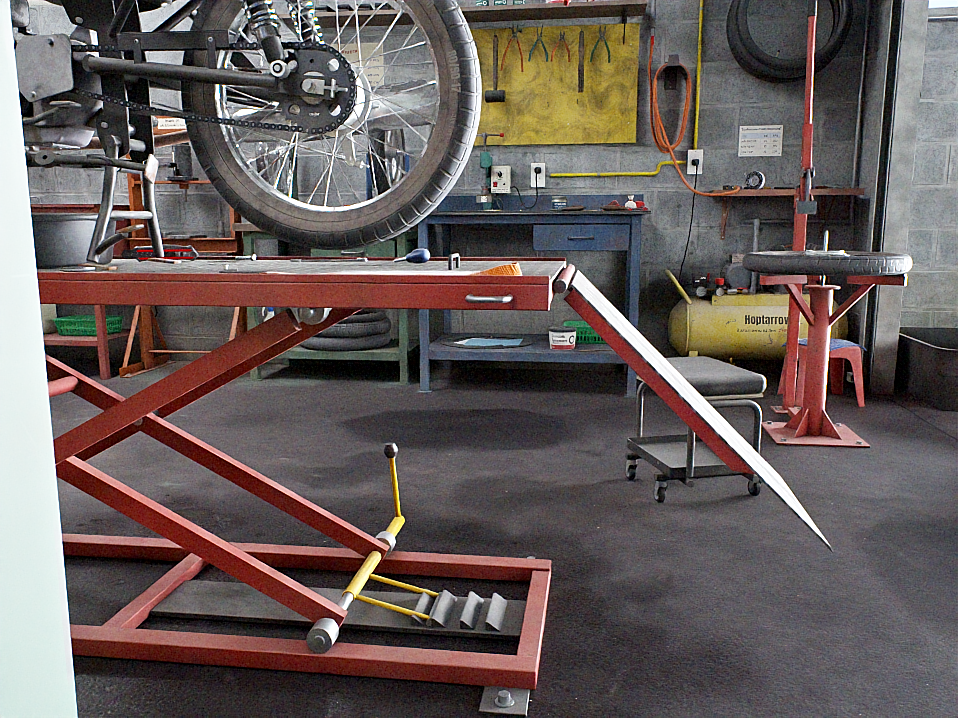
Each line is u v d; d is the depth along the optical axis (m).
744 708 1.384
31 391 0.135
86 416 3.467
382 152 3.893
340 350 4.143
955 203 4.085
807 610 1.729
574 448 2.954
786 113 4.126
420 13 1.468
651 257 4.340
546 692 1.430
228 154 1.564
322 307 1.291
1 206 0.127
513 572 1.855
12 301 0.130
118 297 1.338
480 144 4.335
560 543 2.086
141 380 4.247
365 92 1.557
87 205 4.095
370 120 1.675
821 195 4.163
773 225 4.225
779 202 4.201
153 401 1.438
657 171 4.242
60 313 4.890
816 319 3.026
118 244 4.327
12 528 0.131
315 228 1.551
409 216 1.526
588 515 2.283
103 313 4.226
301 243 1.571
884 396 3.810
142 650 1.529
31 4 4.607
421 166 1.514
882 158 3.735
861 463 2.767
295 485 2.551
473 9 4.028
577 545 2.073
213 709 1.385
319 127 1.464
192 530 1.552
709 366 2.439
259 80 1.441
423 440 3.068
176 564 1.969
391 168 4.172
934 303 4.178
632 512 2.306
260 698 1.416
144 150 1.654
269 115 1.699
